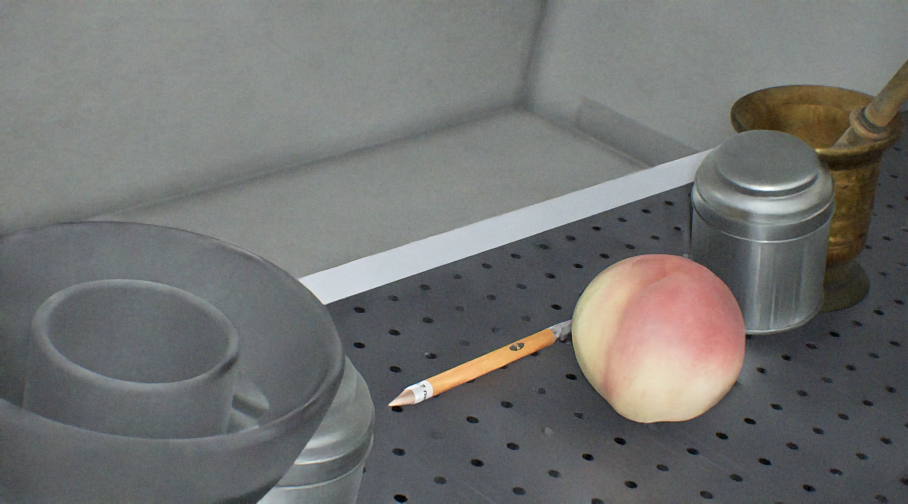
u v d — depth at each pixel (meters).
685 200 1.088
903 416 0.894
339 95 2.887
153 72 2.533
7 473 0.540
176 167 2.661
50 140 2.438
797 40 2.911
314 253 2.612
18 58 2.329
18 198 2.441
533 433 0.809
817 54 2.892
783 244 0.900
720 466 0.816
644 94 3.136
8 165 2.399
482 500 0.753
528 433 0.809
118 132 2.533
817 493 0.811
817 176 0.905
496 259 0.963
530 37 3.244
